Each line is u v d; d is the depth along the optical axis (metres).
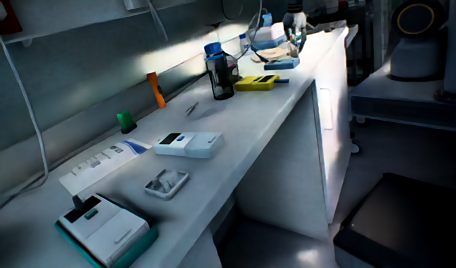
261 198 1.381
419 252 0.856
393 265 0.882
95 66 0.818
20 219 0.490
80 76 0.781
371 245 0.939
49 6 0.478
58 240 0.406
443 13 0.652
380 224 0.983
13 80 0.647
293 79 0.813
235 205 1.511
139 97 0.931
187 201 0.410
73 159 0.690
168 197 0.423
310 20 1.863
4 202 0.557
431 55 0.699
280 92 0.739
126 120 0.758
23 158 0.649
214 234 1.347
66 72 0.748
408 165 1.565
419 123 0.671
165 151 0.566
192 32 1.191
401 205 1.034
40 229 0.444
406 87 0.718
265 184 1.319
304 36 1.027
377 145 1.812
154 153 0.595
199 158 0.521
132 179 0.515
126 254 0.318
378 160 1.672
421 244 0.877
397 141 1.795
